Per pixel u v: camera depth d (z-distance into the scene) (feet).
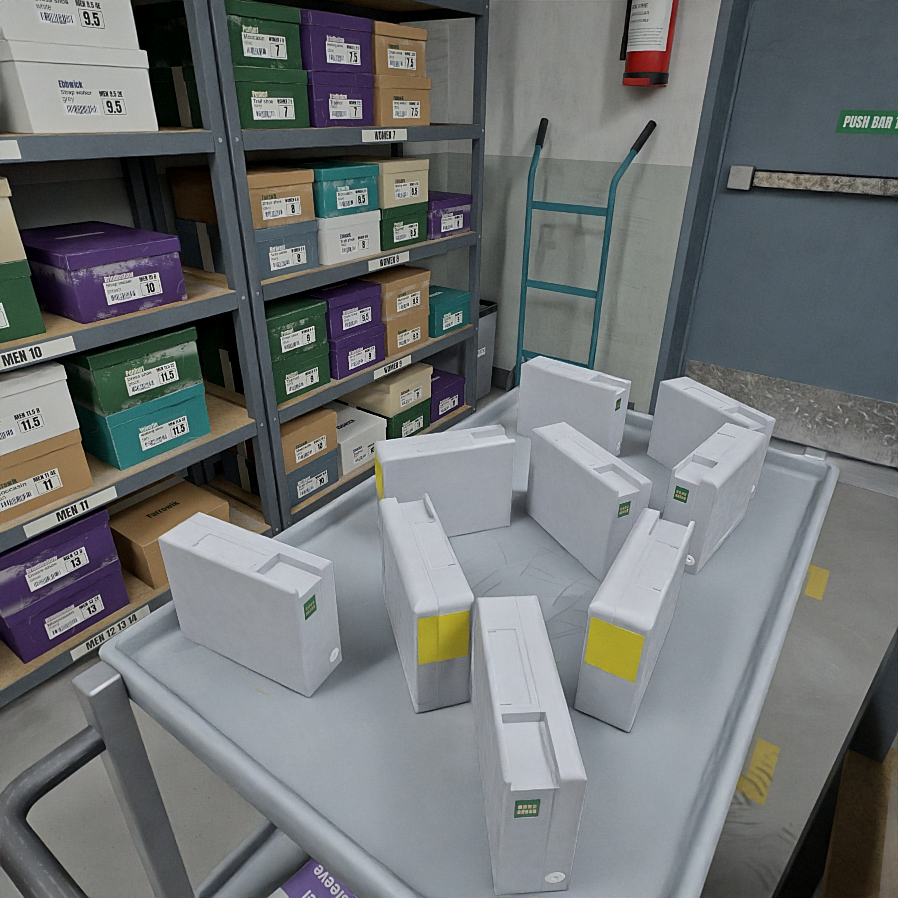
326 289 6.615
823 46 6.862
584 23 7.512
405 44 6.171
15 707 4.754
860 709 2.689
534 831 1.043
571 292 8.101
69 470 4.617
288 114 5.263
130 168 5.489
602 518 1.803
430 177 9.069
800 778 4.328
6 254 3.930
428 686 1.434
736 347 8.580
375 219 6.458
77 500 4.643
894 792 2.520
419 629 1.343
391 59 6.079
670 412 2.413
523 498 2.283
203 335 6.318
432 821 1.248
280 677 1.521
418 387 7.930
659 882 1.155
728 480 1.834
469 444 1.948
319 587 1.428
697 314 8.714
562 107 8.029
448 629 1.364
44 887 1.193
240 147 4.910
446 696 1.464
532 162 7.849
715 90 6.990
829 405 8.178
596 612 1.330
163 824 1.724
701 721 1.460
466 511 2.042
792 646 5.394
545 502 2.069
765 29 7.096
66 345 4.271
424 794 1.297
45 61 3.777
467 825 1.242
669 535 1.582
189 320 4.973
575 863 1.182
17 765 4.343
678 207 7.682
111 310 4.544
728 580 1.899
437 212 7.282
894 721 2.529
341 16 5.423
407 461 1.885
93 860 3.806
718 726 1.449
